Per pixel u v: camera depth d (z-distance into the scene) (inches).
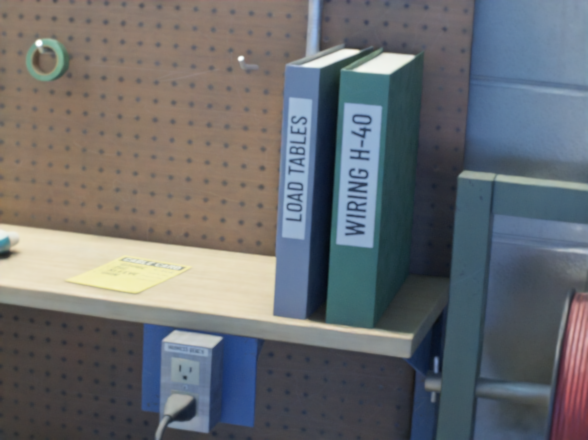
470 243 67.76
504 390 69.10
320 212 69.62
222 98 79.38
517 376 79.35
